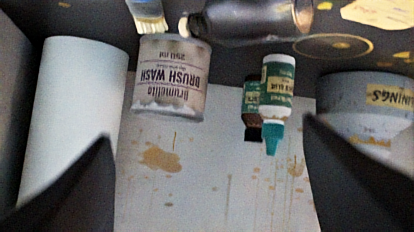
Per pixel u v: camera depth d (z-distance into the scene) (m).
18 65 0.437
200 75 0.394
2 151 0.422
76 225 0.087
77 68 0.428
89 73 0.431
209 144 0.579
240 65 0.474
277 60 0.409
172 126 0.572
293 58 0.415
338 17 0.304
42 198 0.083
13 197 0.483
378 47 0.359
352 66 0.427
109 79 0.446
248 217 0.578
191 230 0.562
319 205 0.106
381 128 0.437
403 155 0.634
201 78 0.396
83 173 0.093
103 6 0.336
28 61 0.472
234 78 0.545
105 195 0.107
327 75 0.466
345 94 0.441
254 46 0.397
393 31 0.319
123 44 0.442
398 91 0.427
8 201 0.465
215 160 0.578
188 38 0.385
